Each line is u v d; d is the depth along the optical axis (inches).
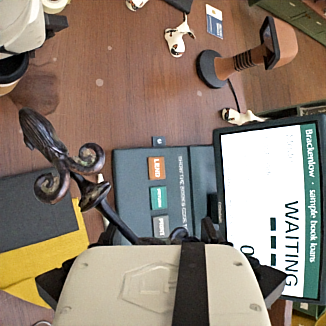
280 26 17.54
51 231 15.60
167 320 3.96
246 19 88.53
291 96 100.98
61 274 6.46
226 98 25.83
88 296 4.56
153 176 19.15
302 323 65.80
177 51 22.05
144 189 19.14
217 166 19.44
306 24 103.81
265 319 3.99
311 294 14.68
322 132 14.40
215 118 24.80
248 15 89.54
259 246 17.25
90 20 18.43
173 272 5.34
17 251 14.92
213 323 3.89
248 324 3.86
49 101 16.66
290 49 17.58
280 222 16.26
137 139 20.19
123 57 19.86
